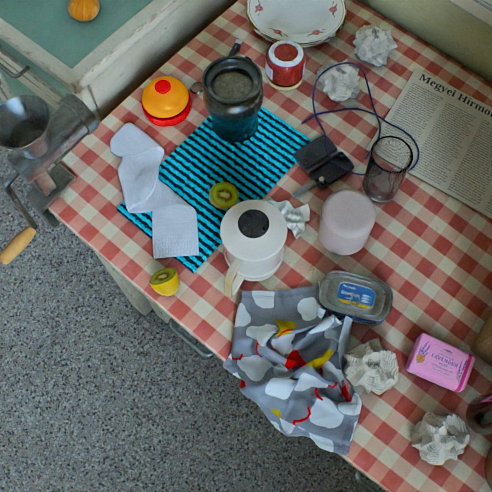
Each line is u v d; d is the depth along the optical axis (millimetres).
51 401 1610
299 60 985
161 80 985
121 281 1400
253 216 812
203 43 1088
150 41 1065
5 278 1748
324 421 831
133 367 1645
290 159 987
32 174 864
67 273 1751
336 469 1534
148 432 1578
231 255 830
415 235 938
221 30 1099
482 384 848
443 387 848
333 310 864
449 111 1020
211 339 882
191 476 1533
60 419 1591
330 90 1006
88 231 949
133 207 948
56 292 1729
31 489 1518
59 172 977
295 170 984
